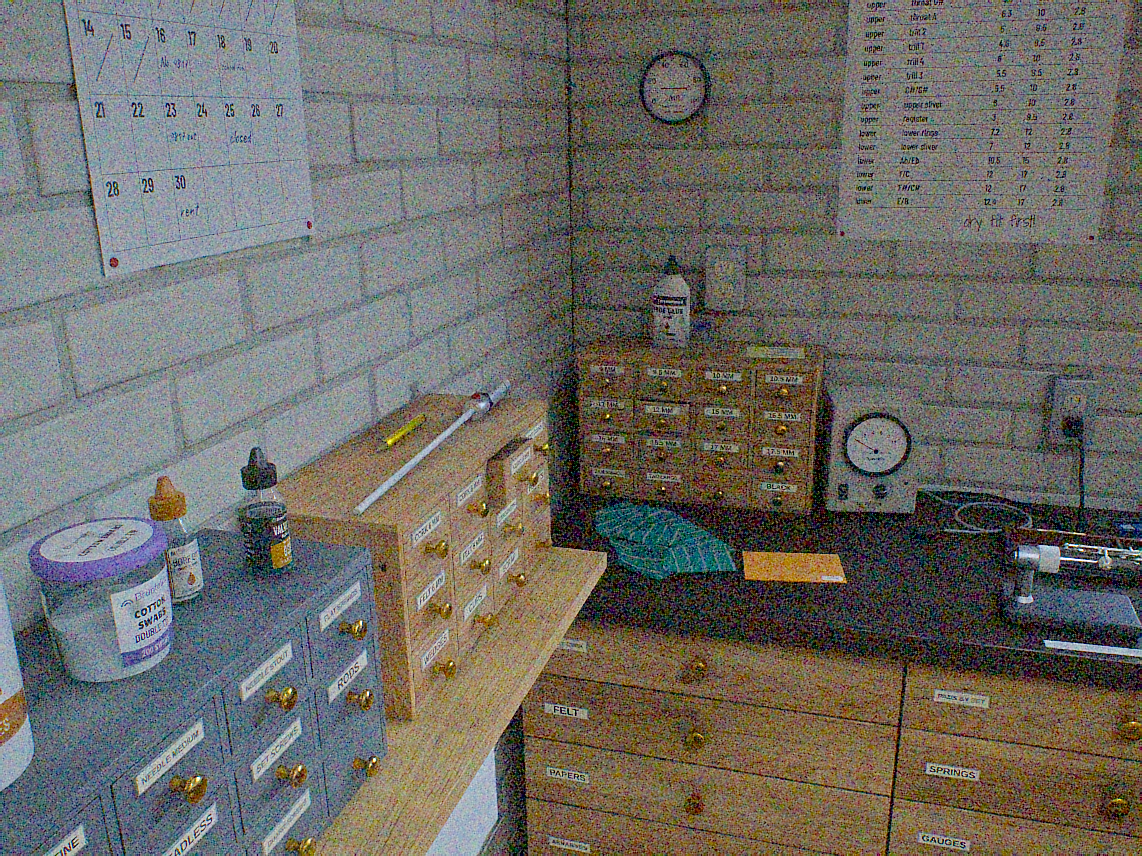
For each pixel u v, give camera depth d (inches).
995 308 66.07
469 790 38.96
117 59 28.98
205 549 32.66
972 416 68.57
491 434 44.20
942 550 61.39
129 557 23.96
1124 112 60.56
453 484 38.83
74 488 28.72
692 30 66.74
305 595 29.31
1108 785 51.76
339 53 40.88
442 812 32.25
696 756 58.91
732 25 65.89
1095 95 60.59
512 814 69.83
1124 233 62.45
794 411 65.45
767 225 68.97
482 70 55.35
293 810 28.94
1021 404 67.43
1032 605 52.67
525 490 47.20
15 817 19.91
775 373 65.09
